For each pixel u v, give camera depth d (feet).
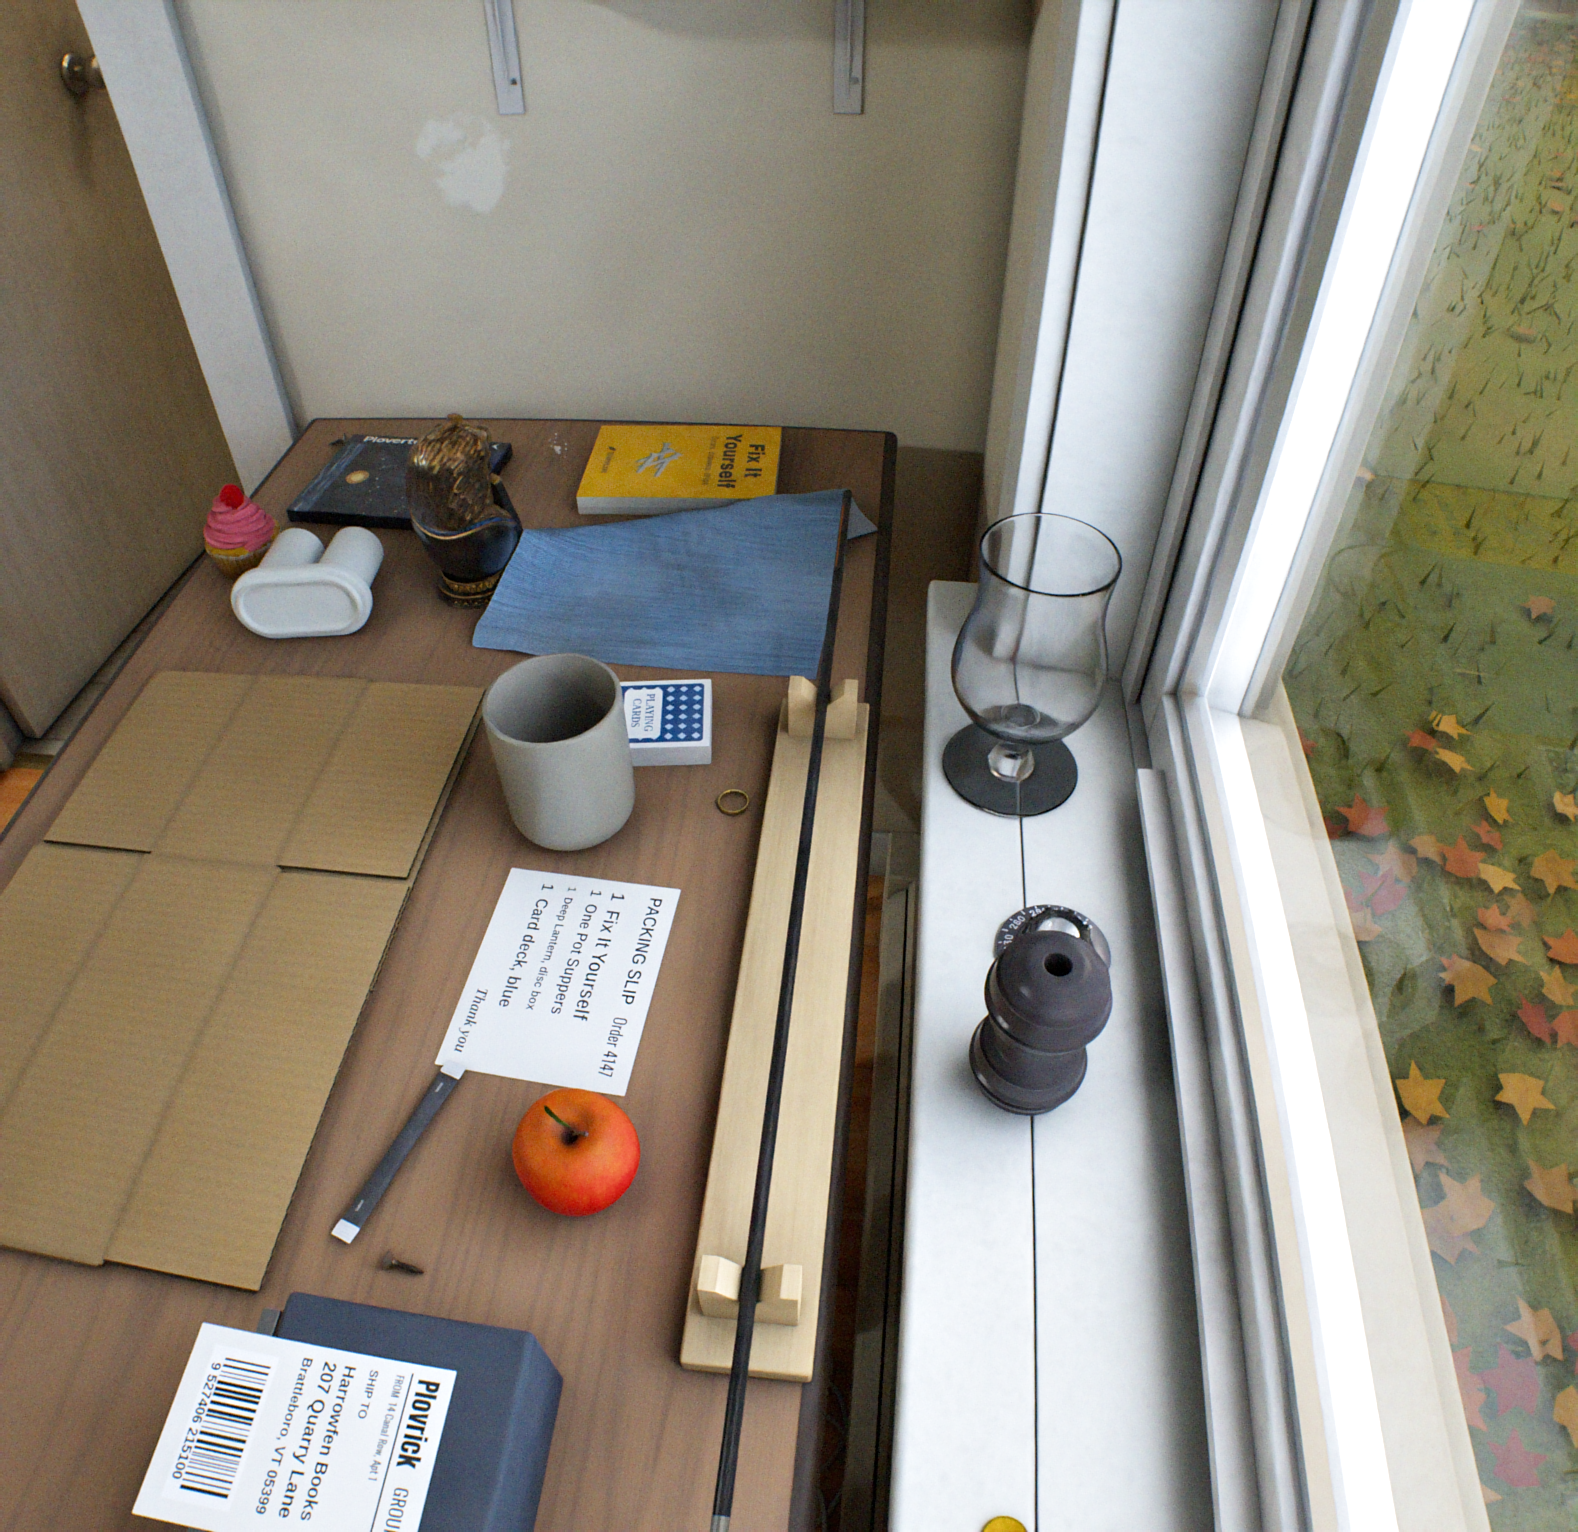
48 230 5.359
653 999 2.045
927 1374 1.495
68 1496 1.423
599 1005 2.033
